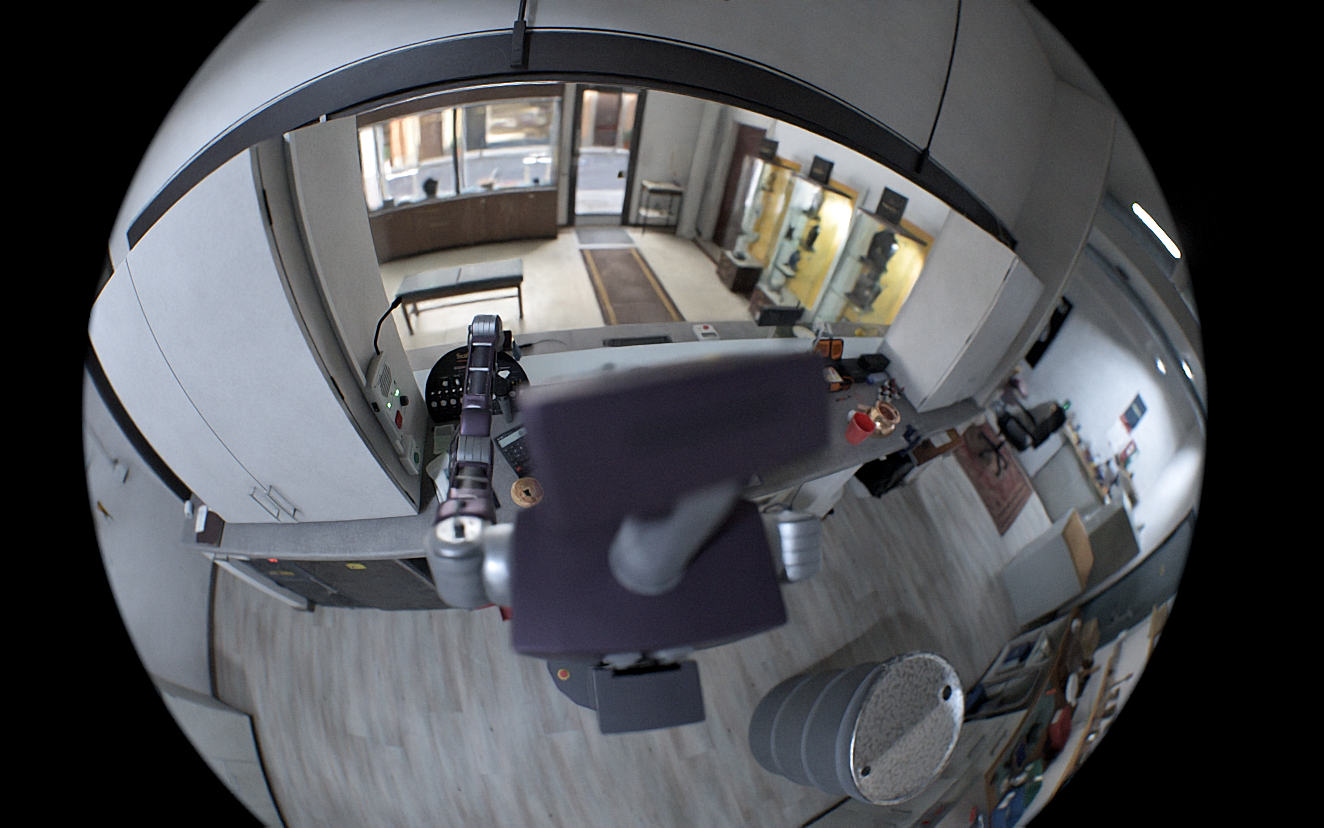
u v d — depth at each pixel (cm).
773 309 137.1
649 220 513.1
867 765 55.0
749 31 46.7
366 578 94.2
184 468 35.3
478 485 56.1
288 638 99.4
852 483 229.7
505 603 36.3
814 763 71.7
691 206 479.1
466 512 43.7
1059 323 221.9
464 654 133.3
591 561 34.5
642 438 16.9
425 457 97.1
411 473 80.9
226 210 16.7
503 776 92.9
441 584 35.3
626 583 33.2
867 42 45.7
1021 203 96.5
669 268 423.0
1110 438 149.6
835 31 44.5
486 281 272.9
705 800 94.8
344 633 118.3
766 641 158.3
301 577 90.8
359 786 57.5
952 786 41.9
